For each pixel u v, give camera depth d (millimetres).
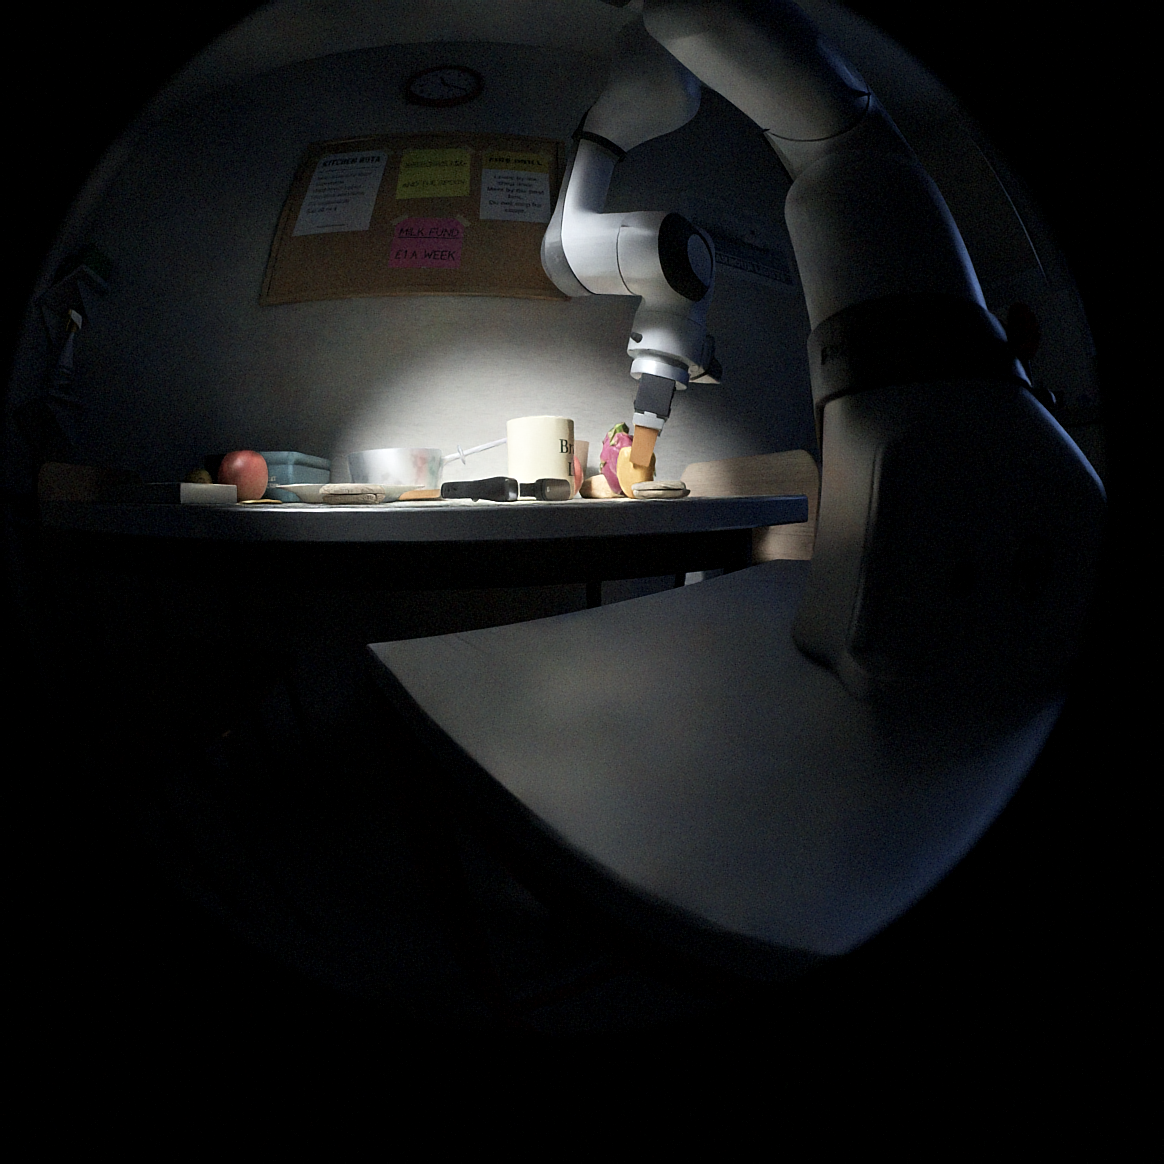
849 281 143
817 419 185
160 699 387
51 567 290
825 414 177
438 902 168
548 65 1070
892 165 112
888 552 120
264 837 550
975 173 607
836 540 155
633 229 397
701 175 1170
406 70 950
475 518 343
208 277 816
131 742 263
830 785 69
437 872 173
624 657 182
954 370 105
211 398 825
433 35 932
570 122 1071
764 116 179
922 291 115
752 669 152
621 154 433
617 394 1057
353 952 292
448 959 340
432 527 335
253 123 819
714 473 826
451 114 984
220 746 767
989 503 92
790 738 96
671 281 408
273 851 514
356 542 321
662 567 434
